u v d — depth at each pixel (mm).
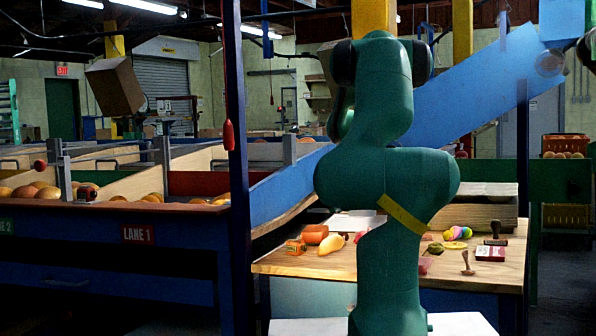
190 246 1642
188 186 2245
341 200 998
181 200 2204
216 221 1599
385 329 964
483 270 1398
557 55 2227
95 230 1770
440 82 2399
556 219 4837
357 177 978
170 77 15583
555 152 4900
